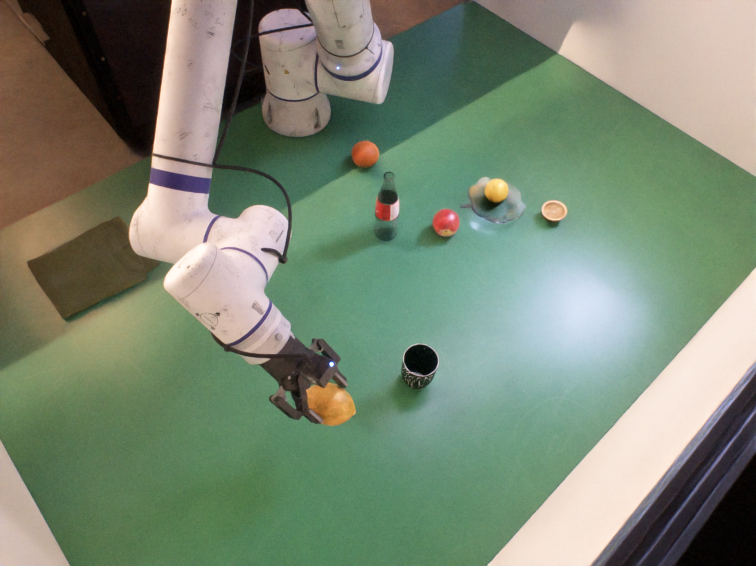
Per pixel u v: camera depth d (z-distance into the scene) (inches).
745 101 60.05
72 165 95.45
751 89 58.96
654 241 57.56
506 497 42.86
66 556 39.00
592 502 23.89
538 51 74.26
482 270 54.34
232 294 32.95
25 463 42.21
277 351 35.24
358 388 46.99
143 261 52.47
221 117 103.97
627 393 48.14
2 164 94.68
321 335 49.50
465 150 63.26
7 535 32.58
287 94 58.91
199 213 37.21
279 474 42.83
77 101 104.11
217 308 32.72
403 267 54.00
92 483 41.71
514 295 52.97
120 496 41.33
